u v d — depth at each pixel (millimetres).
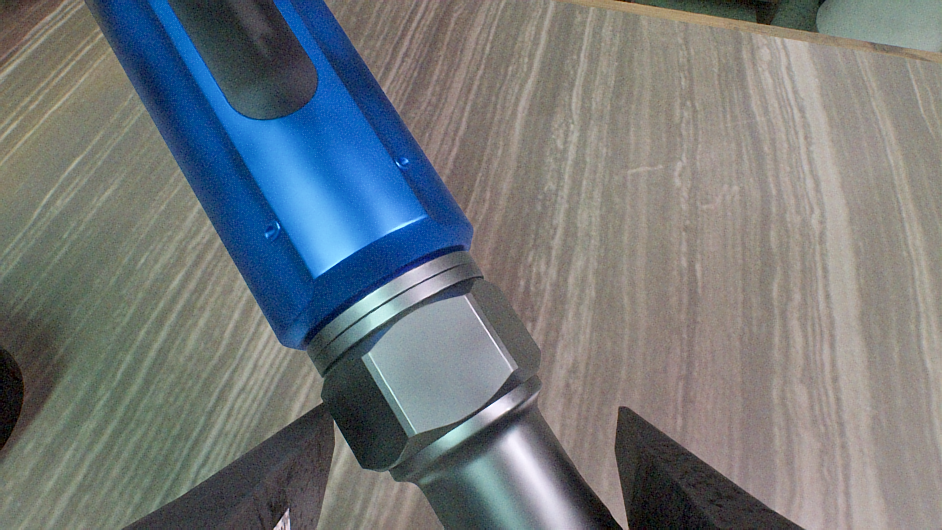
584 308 236
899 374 225
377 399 101
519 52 324
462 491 103
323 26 118
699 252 253
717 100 308
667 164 281
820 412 215
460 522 104
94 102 291
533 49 326
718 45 334
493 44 327
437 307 104
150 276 237
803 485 200
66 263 239
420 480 107
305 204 101
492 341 103
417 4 345
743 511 85
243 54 106
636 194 270
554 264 247
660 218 263
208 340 222
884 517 196
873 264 253
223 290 234
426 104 298
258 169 103
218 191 109
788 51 333
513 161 279
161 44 111
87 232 248
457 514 104
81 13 329
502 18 341
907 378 224
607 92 308
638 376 220
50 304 228
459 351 102
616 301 238
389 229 101
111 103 291
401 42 325
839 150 291
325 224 100
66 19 326
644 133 292
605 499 196
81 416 205
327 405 113
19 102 289
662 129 294
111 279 235
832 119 303
